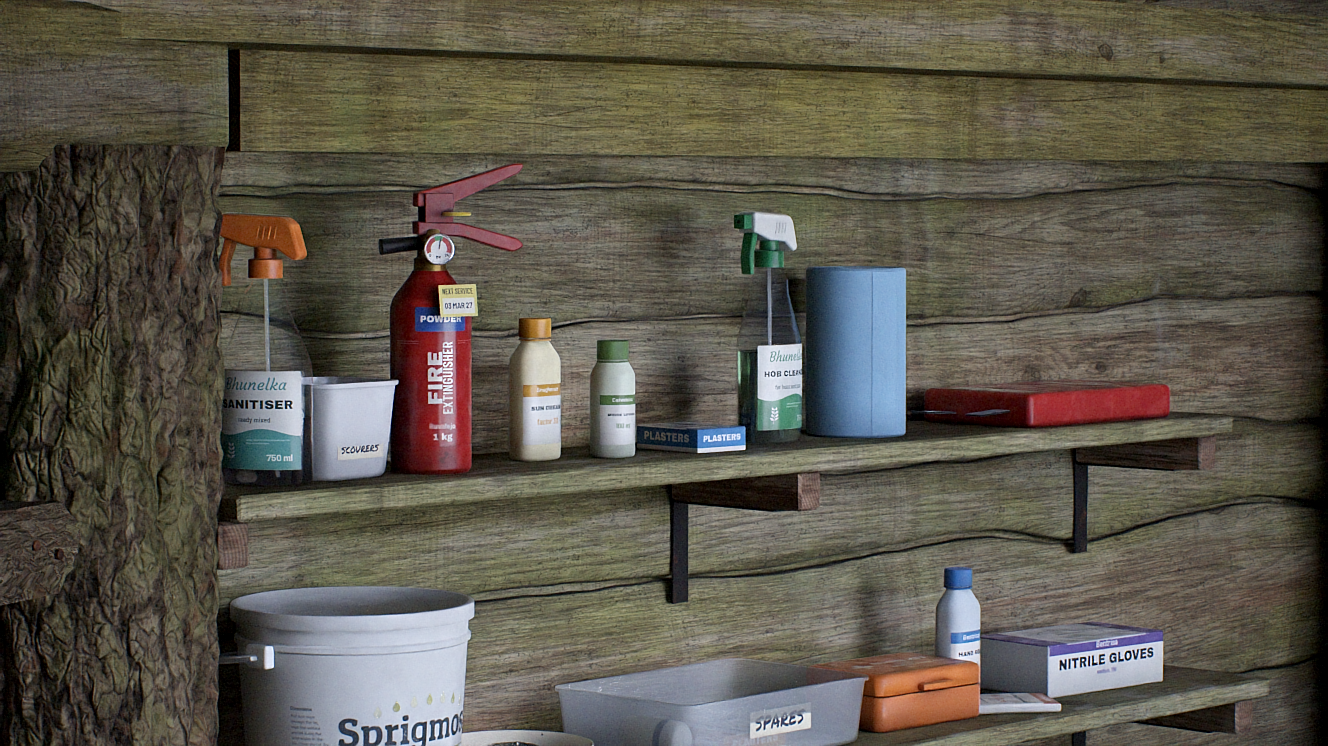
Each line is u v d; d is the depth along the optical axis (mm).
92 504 2943
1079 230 4337
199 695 3055
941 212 4142
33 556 2876
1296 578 4723
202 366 3045
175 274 2995
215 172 3077
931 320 4172
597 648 3742
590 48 3420
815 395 3834
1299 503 4766
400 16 3239
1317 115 4546
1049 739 4335
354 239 3467
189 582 3035
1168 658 4513
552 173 3666
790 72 3797
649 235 3775
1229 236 4575
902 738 3725
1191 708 4073
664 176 3789
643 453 3595
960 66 3836
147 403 2971
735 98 3735
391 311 3341
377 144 3370
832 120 3851
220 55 3158
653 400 3786
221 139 3163
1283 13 4600
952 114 4001
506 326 3626
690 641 3848
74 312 2936
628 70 3616
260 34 3118
